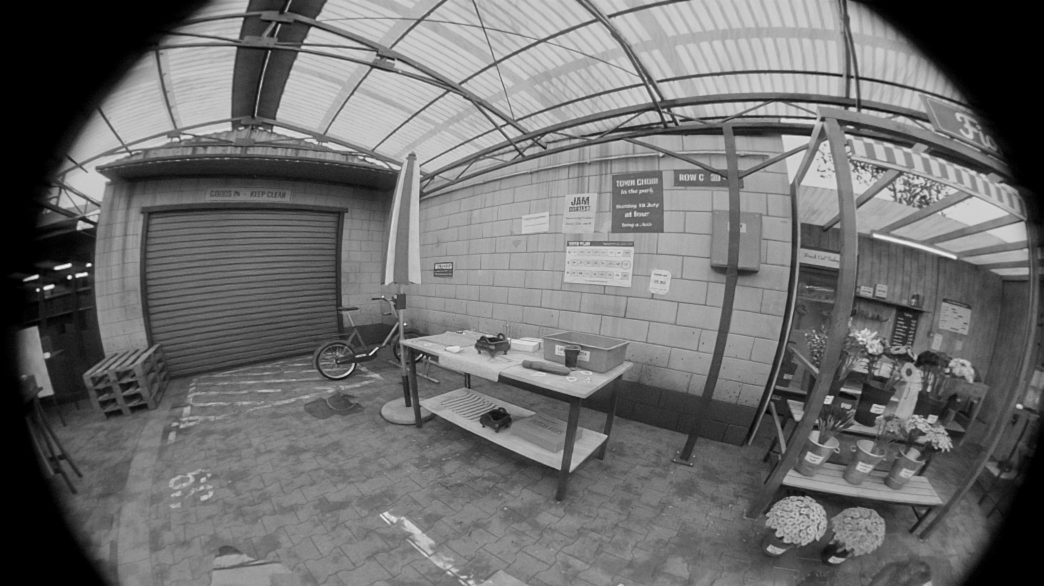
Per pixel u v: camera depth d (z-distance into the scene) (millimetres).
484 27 842
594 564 947
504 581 845
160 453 900
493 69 1311
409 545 983
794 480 1031
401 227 1845
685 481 1526
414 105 1760
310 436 1725
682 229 1879
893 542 480
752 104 1094
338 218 3596
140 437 904
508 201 2706
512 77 1401
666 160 1787
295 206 2927
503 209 2759
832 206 1618
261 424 1711
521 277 2795
